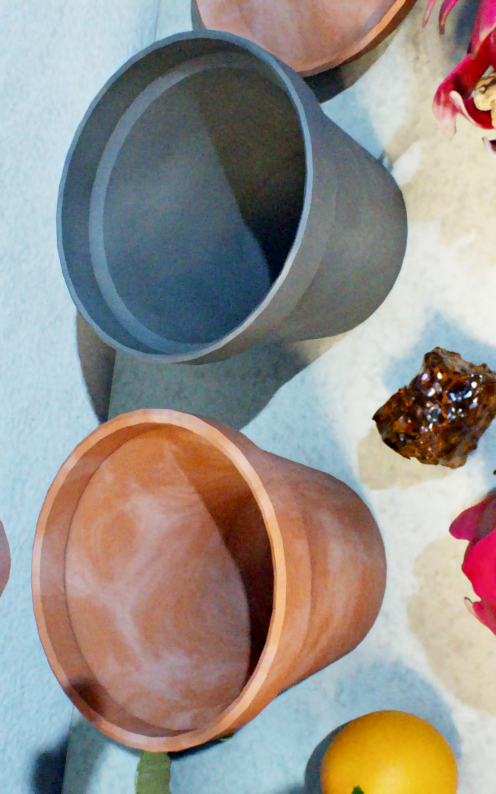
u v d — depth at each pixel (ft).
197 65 1.553
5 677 1.931
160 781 1.833
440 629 1.597
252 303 1.776
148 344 1.566
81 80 1.930
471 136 1.619
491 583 1.255
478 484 1.578
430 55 1.666
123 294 1.621
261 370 1.803
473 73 1.424
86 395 2.008
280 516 1.375
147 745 1.449
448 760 1.491
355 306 1.617
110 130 1.624
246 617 1.760
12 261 1.857
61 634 1.586
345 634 1.565
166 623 1.683
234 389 1.831
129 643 1.626
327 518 1.516
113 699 1.555
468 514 1.403
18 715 1.961
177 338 1.569
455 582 1.589
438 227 1.640
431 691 1.599
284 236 1.765
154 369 1.931
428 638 1.607
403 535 1.640
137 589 1.676
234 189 1.771
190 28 1.934
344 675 1.681
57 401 1.959
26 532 1.935
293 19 1.787
